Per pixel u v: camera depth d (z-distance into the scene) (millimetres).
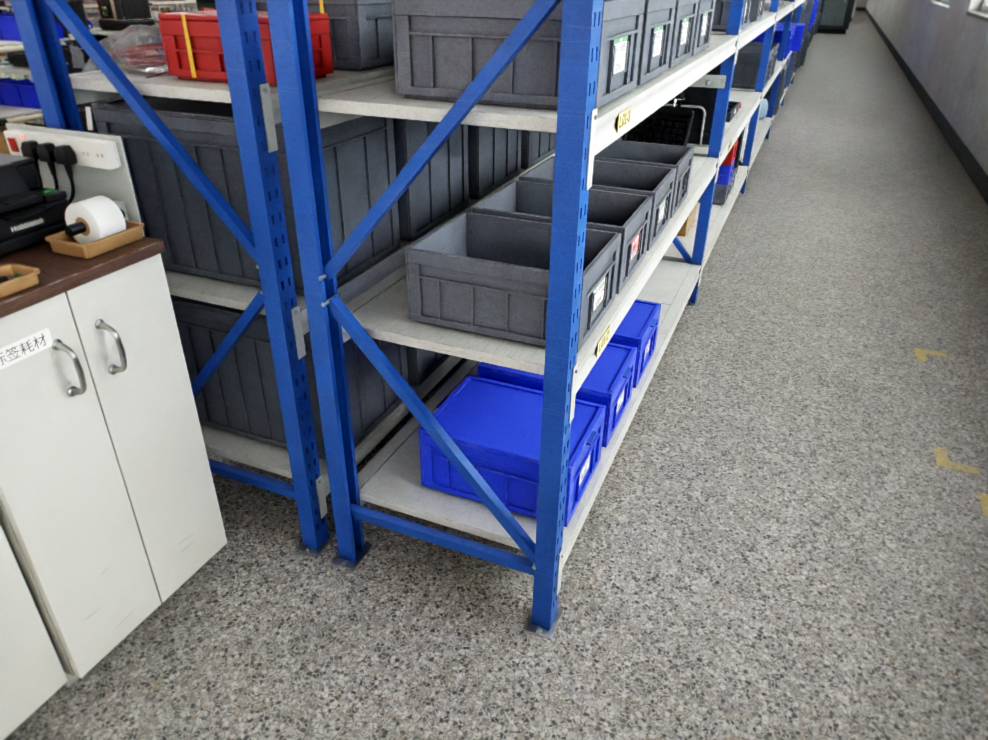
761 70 4687
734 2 2777
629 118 1397
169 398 1571
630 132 2835
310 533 1912
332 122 1439
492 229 1740
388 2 1758
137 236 1441
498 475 1741
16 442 1259
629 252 1763
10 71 6272
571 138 1152
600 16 1096
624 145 2513
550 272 1275
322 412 1679
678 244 3310
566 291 1279
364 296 1730
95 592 1489
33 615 1385
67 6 1484
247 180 1457
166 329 1523
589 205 1964
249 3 1334
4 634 1335
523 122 1229
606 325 1601
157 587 1655
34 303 1227
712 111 3178
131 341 1445
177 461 1632
